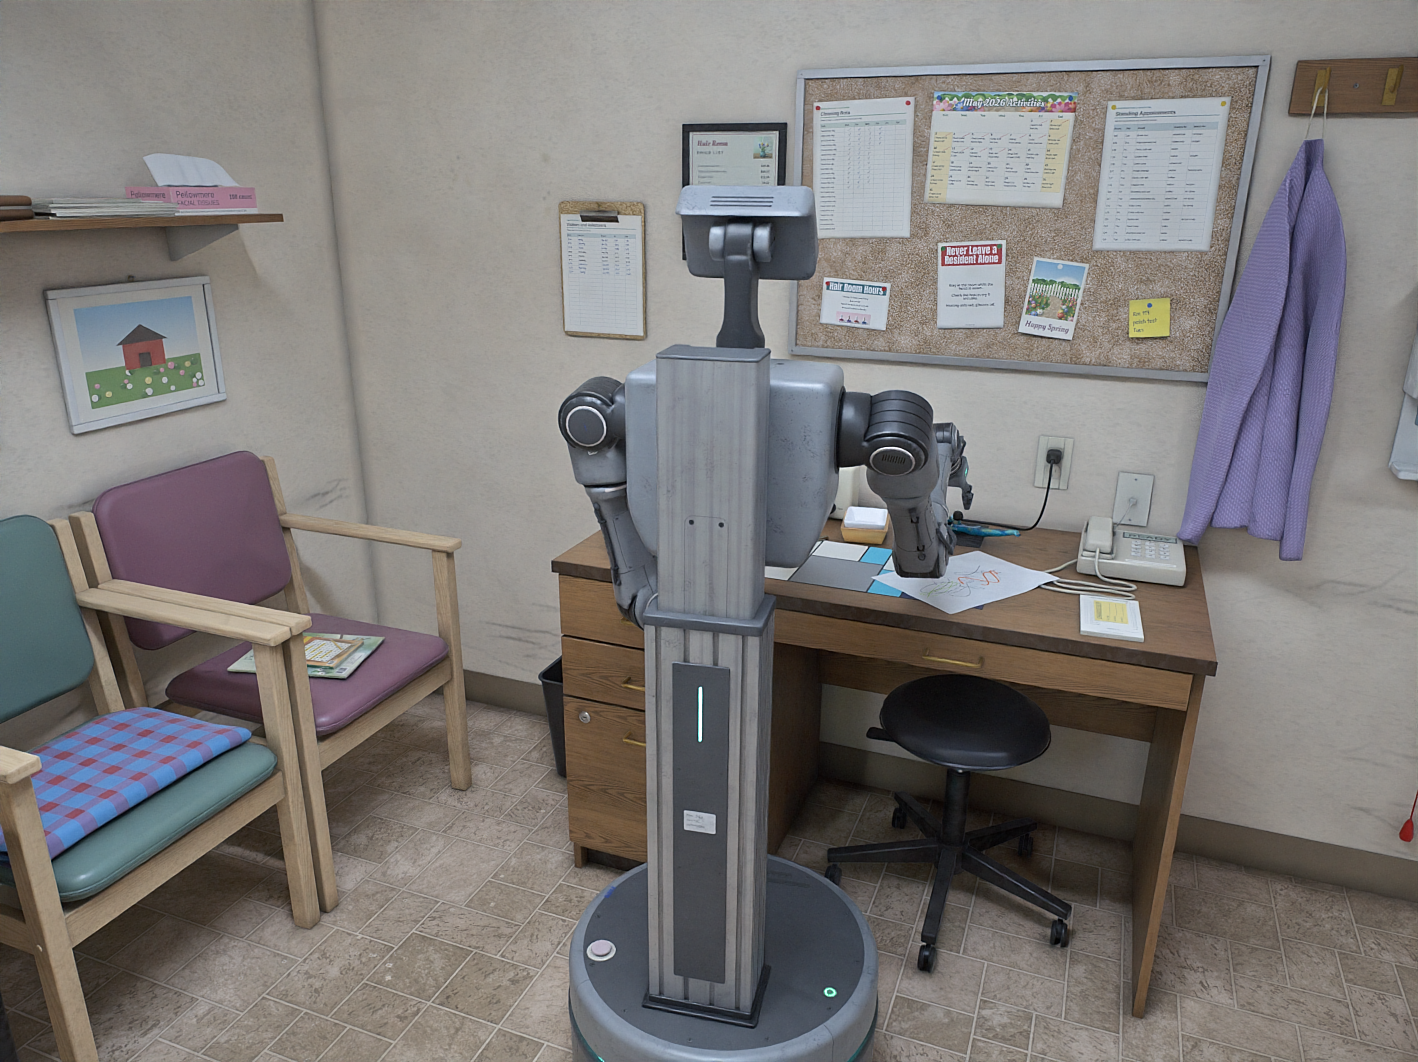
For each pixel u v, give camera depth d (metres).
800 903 1.816
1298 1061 1.817
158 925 2.124
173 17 2.203
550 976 1.997
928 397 2.290
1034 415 2.217
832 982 1.636
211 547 2.336
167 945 2.069
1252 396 1.953
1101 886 2.270
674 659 1.386
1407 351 1.931
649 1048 1.514
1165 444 2.137
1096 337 2.115
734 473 1.298
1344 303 1.945
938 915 2.031
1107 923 2.156
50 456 2.071
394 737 2.855
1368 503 2.032
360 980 1.983
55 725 2.157
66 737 1.908
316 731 2.070
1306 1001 1.952
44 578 1.986
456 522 2.884
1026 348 2.172
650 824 1.482
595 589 2.043
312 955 2.046
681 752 1.428
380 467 2.924
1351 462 2.021
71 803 1.705
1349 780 2.205
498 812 2.518
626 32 2.291
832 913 1.791
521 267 2.566
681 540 1.345
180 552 2.261
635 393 1.406
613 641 2.065
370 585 3.055
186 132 2.269
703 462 1.303
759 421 1.287
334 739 2.124
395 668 2.284
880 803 2.570
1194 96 1.925
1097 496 2.220
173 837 1.729
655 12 2.255
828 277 2.281
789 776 2.395
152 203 1.961
